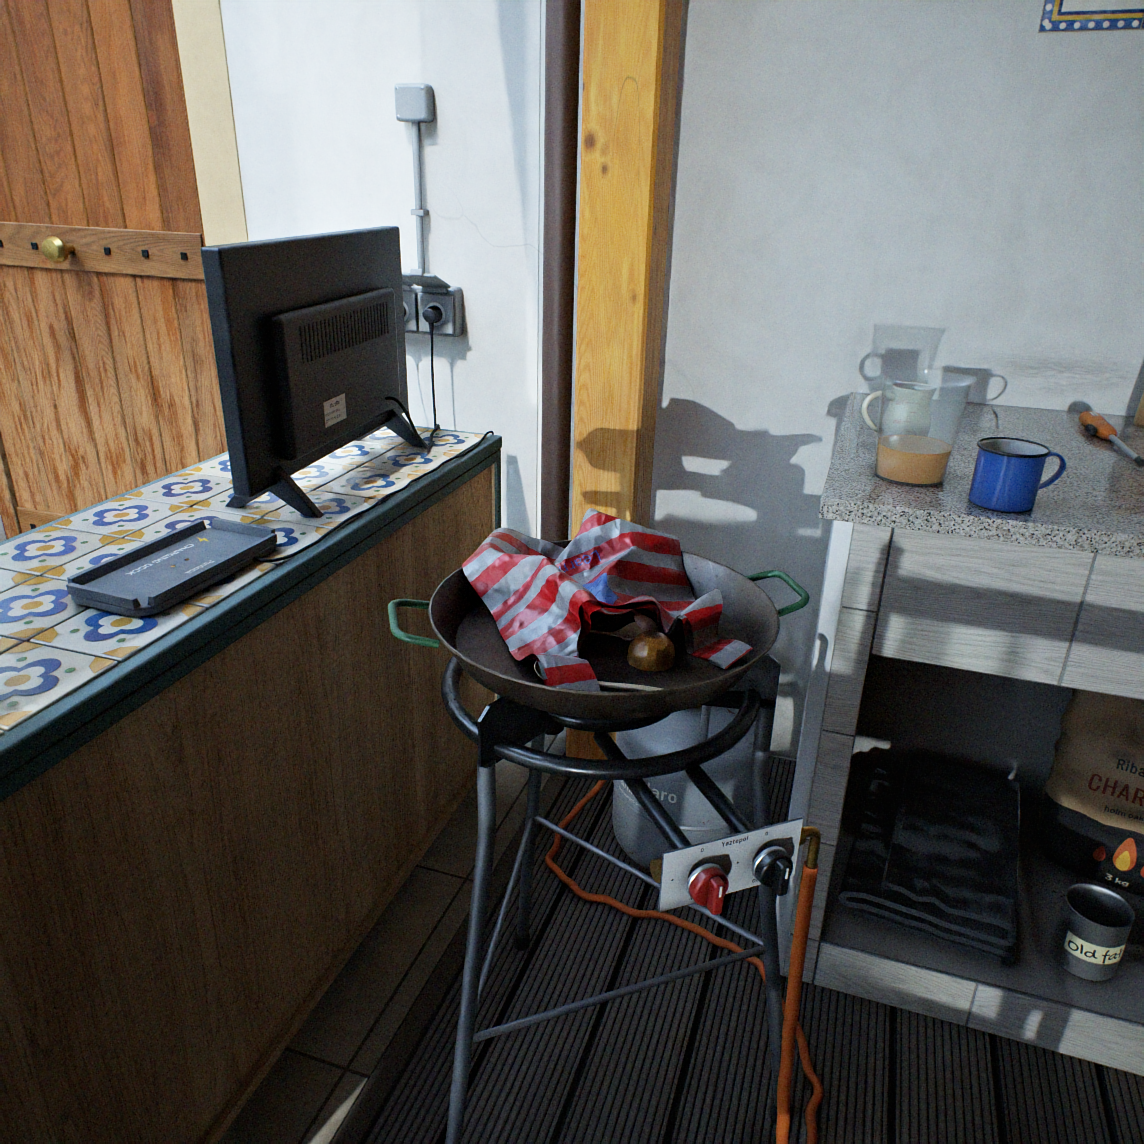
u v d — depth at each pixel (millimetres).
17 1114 926
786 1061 1057
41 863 904
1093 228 1637
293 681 1274
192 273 2342
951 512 1214
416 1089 1427
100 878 982
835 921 1629
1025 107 1602
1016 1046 1524
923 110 1651
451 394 2165
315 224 2112
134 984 1060
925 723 1968
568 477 1981
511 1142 1354
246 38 1999
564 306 1821
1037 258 1681
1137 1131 1396
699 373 1958
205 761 1118
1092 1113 1420
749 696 1096
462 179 1964
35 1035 932
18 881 881
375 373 1579
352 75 1956
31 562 1199
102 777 962
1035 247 1676
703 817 1728
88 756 939
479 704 1969
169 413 2548
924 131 1663
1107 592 1215
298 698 1292
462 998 1098
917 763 1912
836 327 1835
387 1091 1423
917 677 1934
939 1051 1510
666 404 2007
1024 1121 1405
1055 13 1535
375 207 2050
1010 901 1556
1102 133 1582
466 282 2048
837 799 1466
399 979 1616
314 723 1343
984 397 1797
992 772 1962
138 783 1014
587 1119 1388
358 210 2066
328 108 1999
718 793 958
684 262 1881
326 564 1289
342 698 1409
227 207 2163
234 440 1276
